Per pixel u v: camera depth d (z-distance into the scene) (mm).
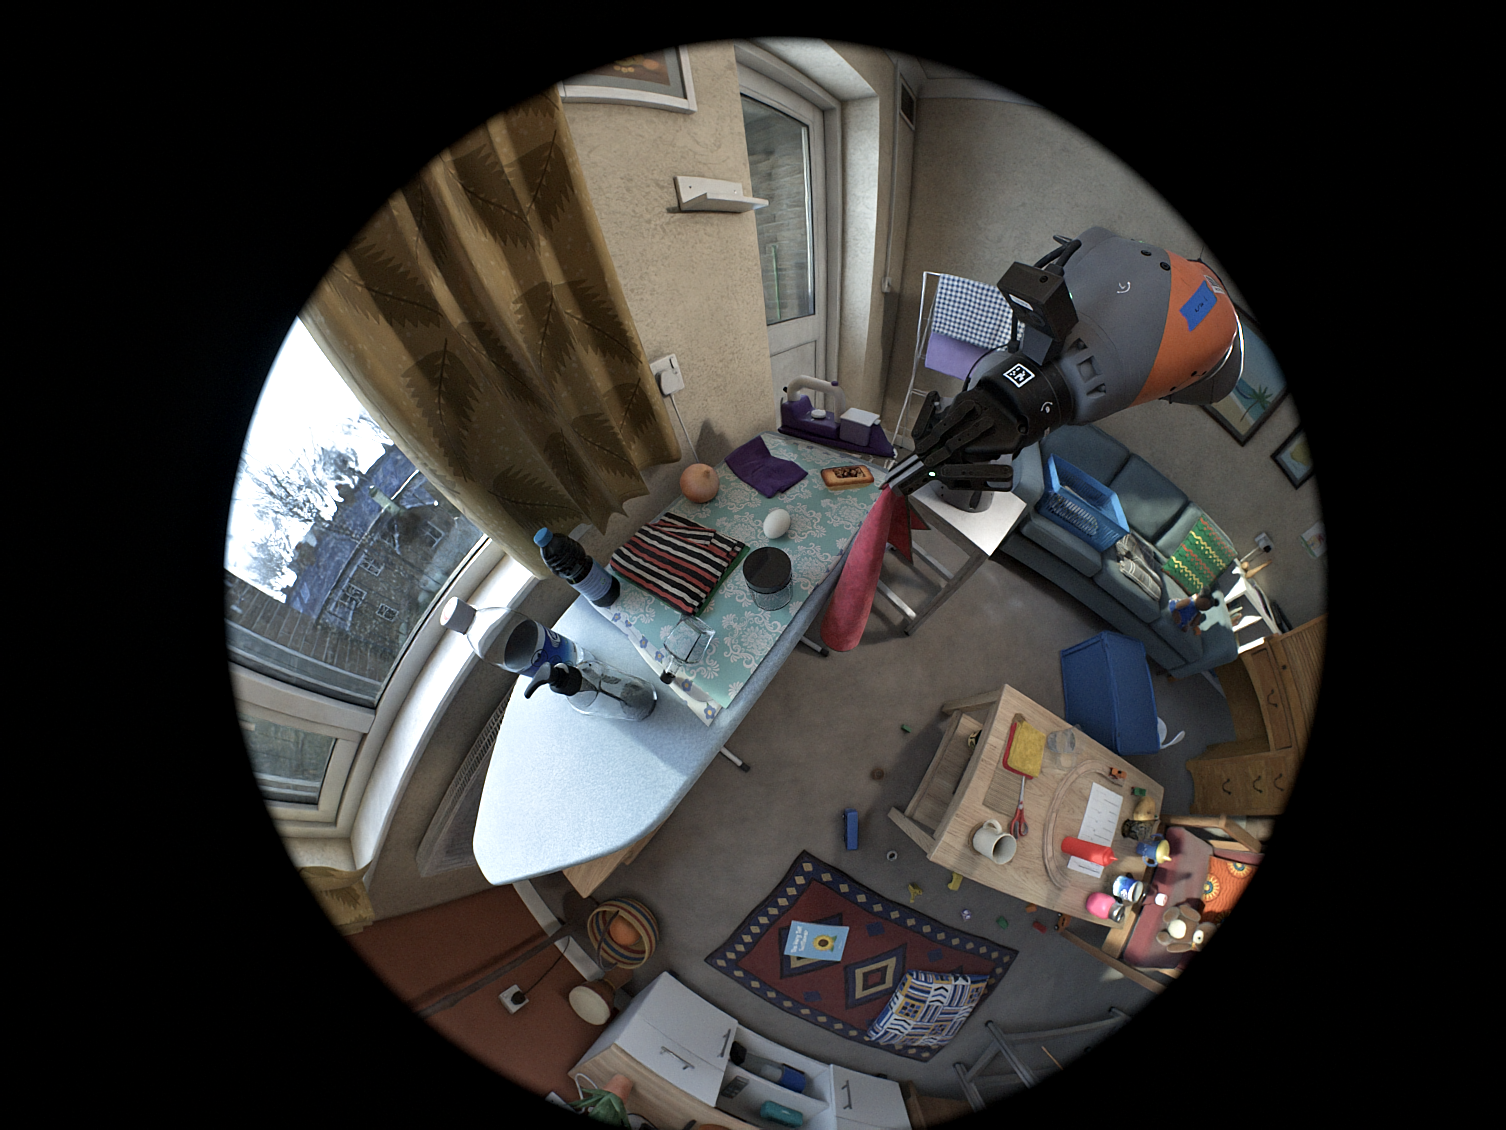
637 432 485
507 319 149
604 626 384
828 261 776
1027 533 1046
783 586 323
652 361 430
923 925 570
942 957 467
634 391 401
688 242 296
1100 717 685
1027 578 1291
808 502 468
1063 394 109
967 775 603
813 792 931
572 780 270
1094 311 62
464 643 368
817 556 409
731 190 237
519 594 418
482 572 437
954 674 1098
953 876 659
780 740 1046
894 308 1096
